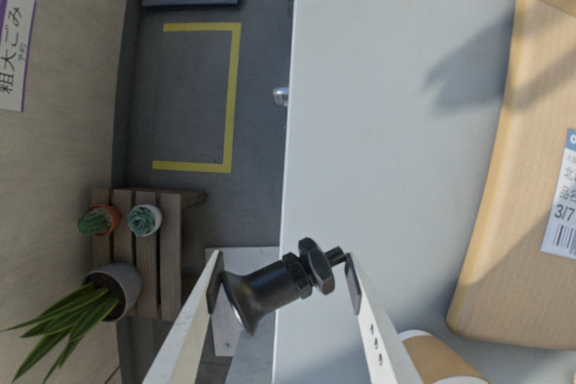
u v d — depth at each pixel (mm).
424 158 214
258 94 1209
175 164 1237
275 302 143
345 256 154
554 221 189
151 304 977
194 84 1212
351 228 219
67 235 882
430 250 219
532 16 181
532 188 189
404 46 208
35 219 742
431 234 218
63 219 862
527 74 184
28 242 716
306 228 220
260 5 1182
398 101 212
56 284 827
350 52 210
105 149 1074
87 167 973
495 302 195
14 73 623
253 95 1210
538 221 190
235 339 1274
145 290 974
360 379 228
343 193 217
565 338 196
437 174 215
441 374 153
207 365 1301
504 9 203
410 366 89
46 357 761
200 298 122
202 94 1215
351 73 211
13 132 647
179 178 1242
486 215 199
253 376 724
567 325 195
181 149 1233
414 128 213
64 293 863
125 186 1240
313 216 219
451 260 219
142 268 969
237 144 1226
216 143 1228
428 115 212
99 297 807
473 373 151
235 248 1244
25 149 692
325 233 220
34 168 730
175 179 1242
